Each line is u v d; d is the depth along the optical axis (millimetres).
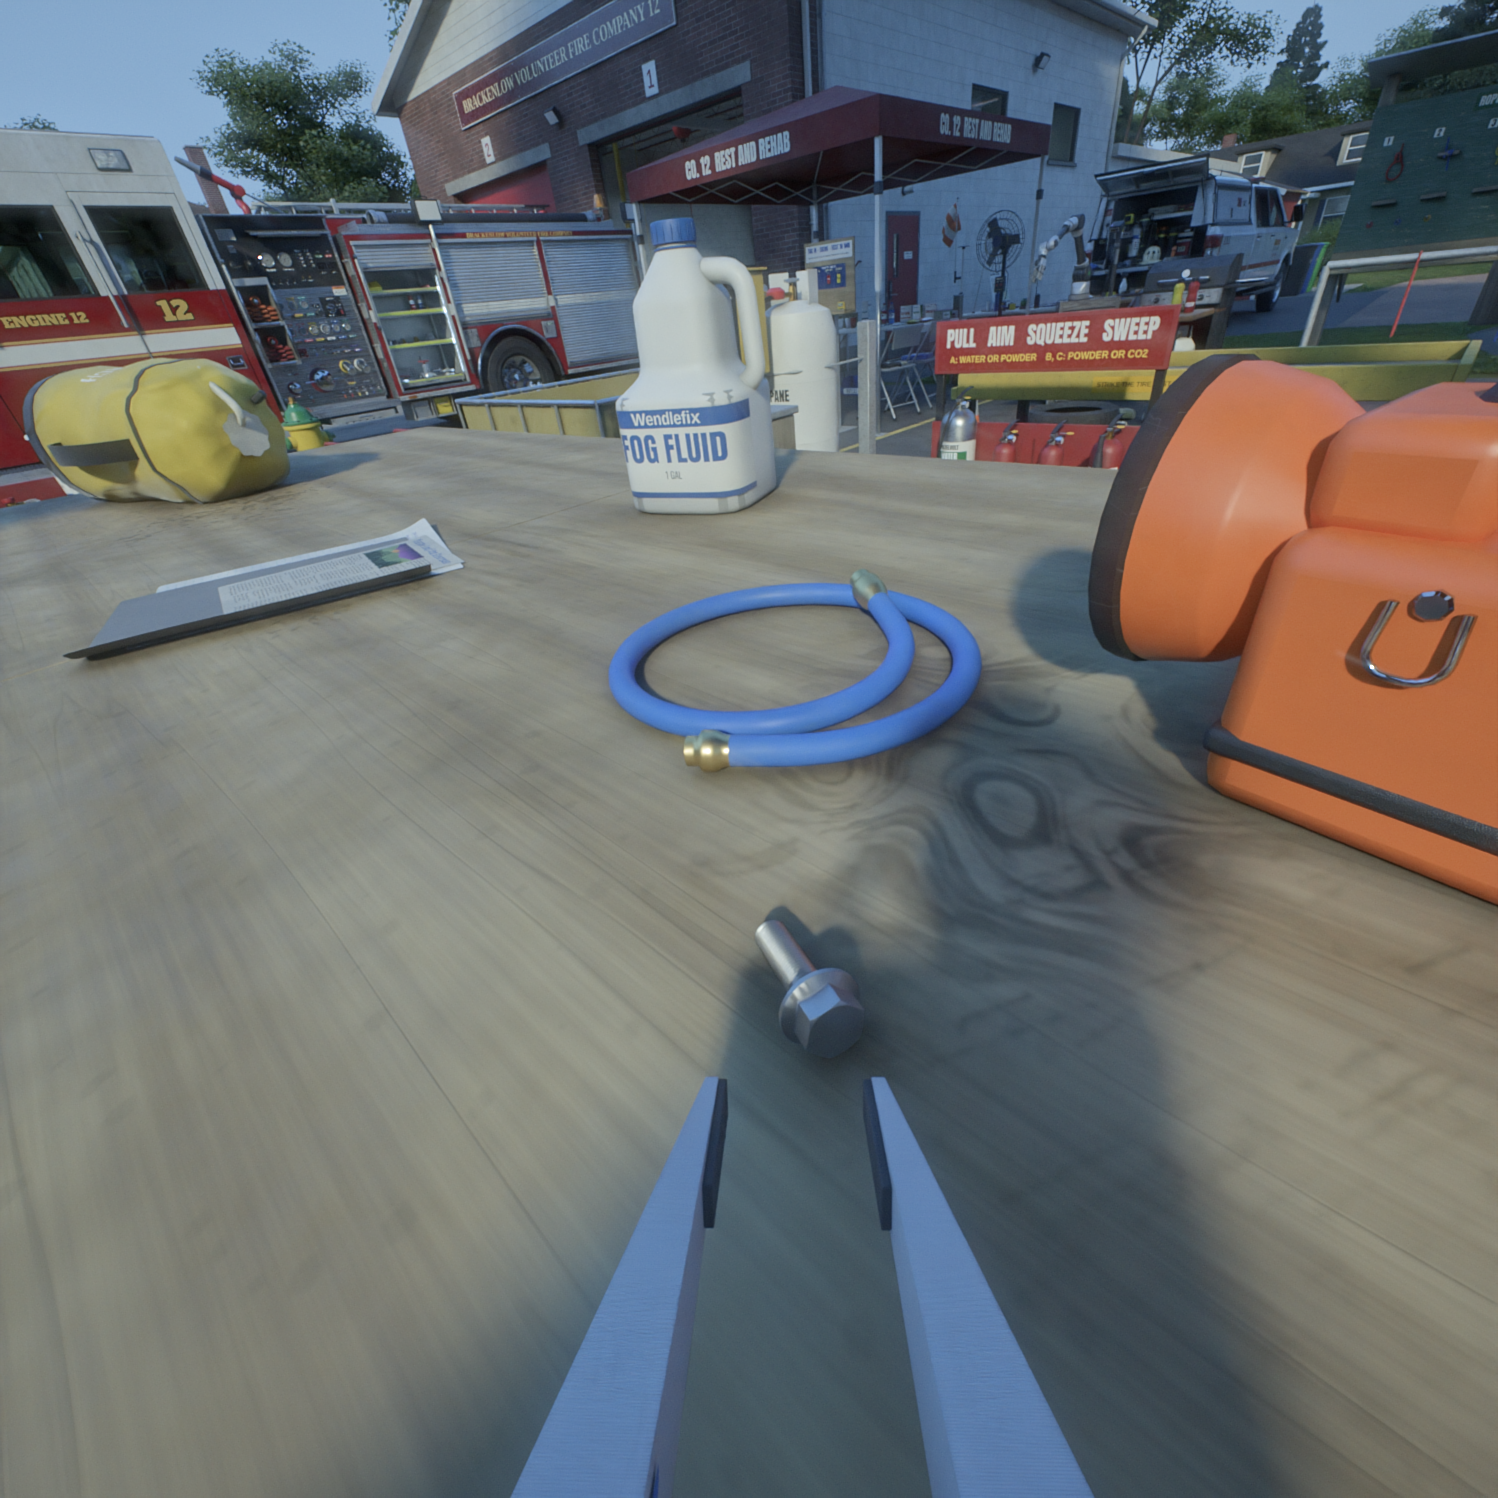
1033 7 12175
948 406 7198
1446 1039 193
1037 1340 147
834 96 5934
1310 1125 178
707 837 298
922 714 337
